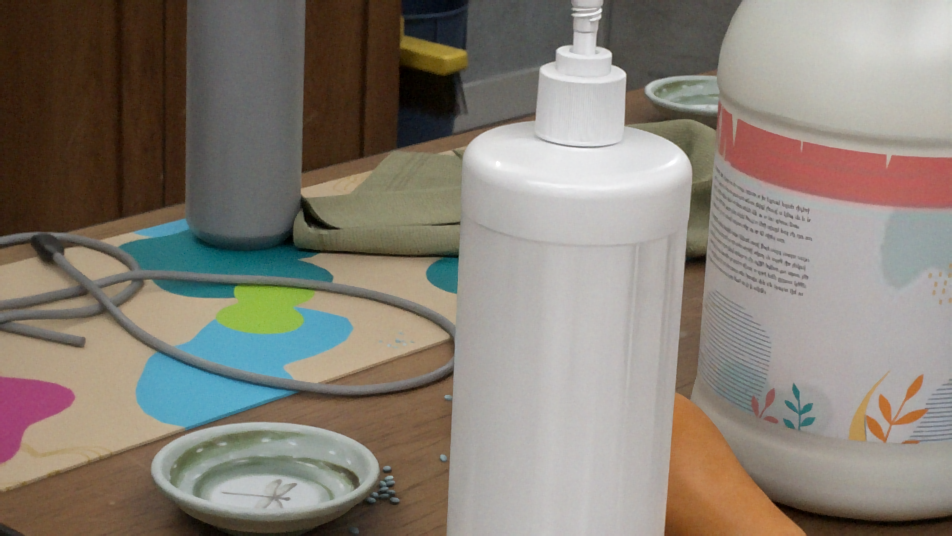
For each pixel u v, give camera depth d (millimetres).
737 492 979
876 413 1032
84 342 1210
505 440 872
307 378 1184
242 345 1222
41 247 1321
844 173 1005
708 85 1704
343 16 3553
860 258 1013
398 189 1480
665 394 883
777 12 1022
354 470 1046
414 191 1446
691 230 1413
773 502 1075
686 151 1478
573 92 852
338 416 1145
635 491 883
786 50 1011
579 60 854
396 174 1509
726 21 4375
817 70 1000
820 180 1010
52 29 3154
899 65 989
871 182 1002
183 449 1049
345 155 3629
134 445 1097
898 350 1023
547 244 844
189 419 1128
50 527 1015
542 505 874
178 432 1116
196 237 1381
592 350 855
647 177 846
